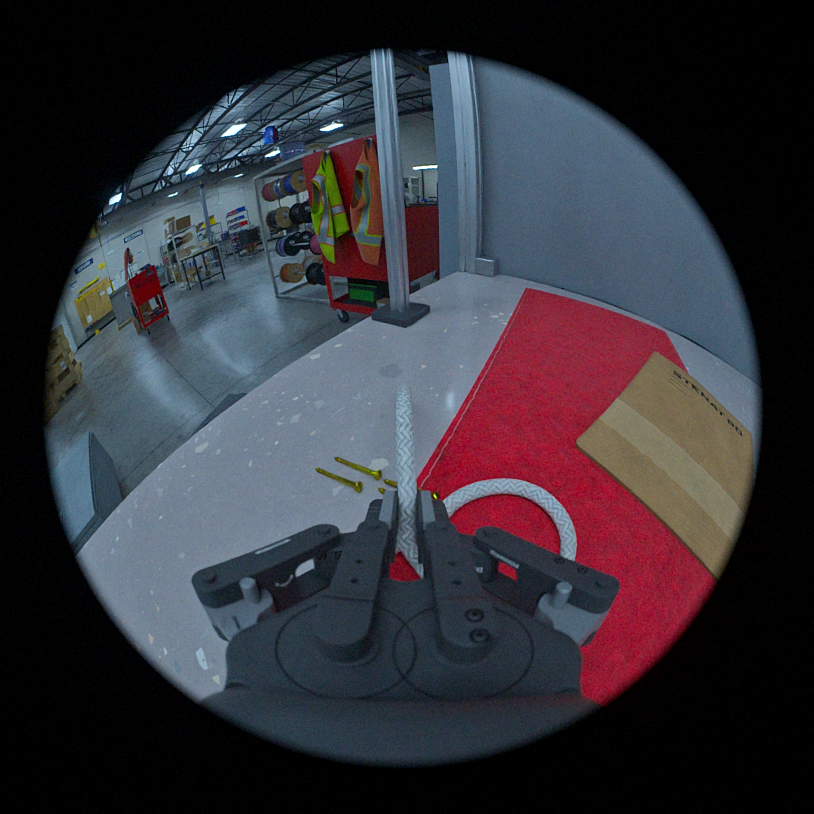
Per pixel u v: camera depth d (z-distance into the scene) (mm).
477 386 253
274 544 85
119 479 1180
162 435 1487
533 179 386
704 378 254
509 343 309
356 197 1433
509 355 290
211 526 160
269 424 237
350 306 2237
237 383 1864
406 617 57
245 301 3438
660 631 74
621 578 111
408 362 296
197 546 147
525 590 74
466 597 56
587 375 258
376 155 1206
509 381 256
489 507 163
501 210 458
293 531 161
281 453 211
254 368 1998
